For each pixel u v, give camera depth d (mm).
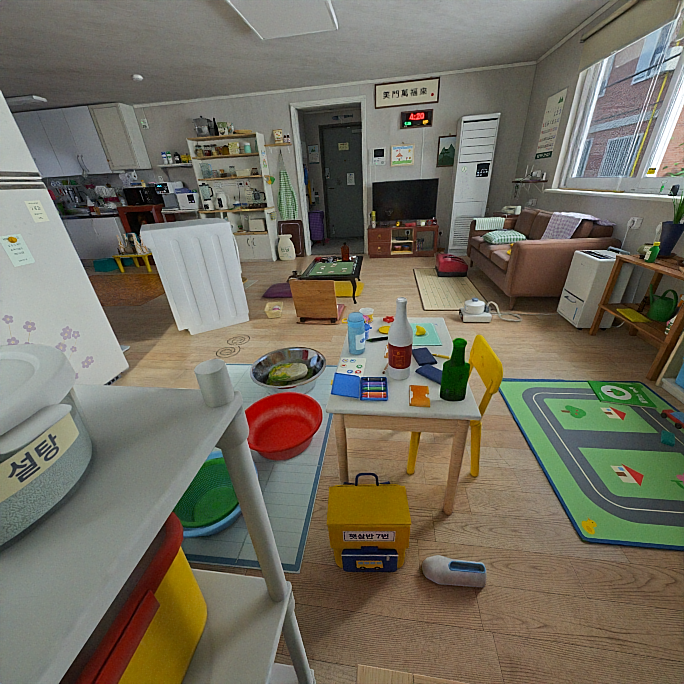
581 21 2889
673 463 1268
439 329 1375
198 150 4624
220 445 240
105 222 4944
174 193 4863
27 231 1540
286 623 395
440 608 889
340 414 962
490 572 962
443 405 919
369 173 4653
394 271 4130
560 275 2515
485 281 3529
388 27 2741
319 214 5788
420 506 1165
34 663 108
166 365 2222
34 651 111
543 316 2604
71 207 5538
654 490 1168
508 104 4063
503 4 2497
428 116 4207
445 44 3174
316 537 1085
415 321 1465
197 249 2437
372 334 1368
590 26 2837
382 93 4175
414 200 4564
